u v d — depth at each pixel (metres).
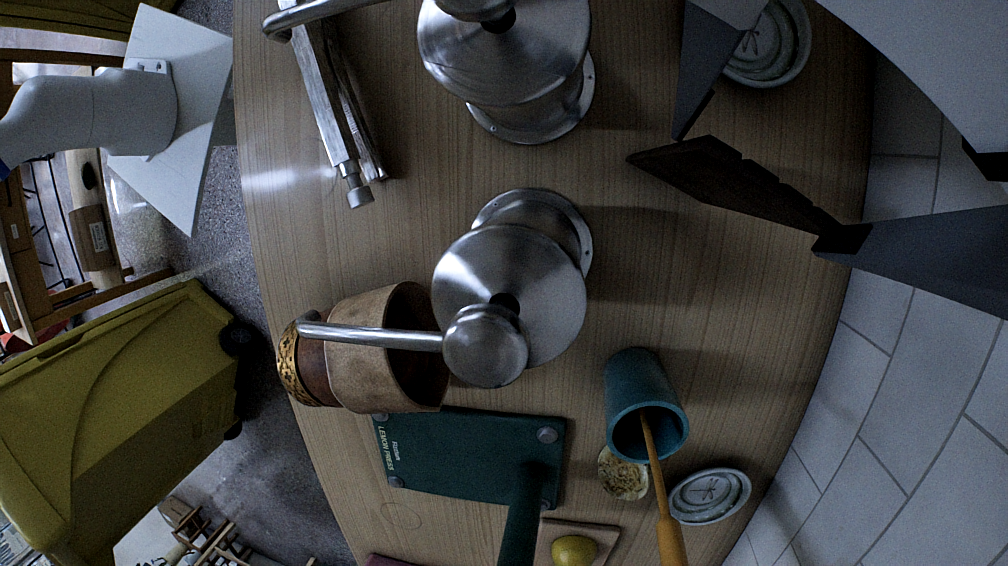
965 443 0.107
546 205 0.272
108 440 0.829
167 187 0.492
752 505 0.338
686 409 0.313
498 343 0.129
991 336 0.100
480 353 0.131
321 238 0.329
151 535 2.625
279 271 0.353
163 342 1.256
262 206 0.332
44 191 1.823
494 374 0.134
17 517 0.445
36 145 0.254
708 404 0.307
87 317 2.144
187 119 0.441
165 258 1.629
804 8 0.166
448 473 0.385
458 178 0.286
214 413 1.444
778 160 0.228
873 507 0.170
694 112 0.107
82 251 1.231
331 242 0.329
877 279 0.204
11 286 0.774
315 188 0.313
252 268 1.498
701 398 0.307
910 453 0.149
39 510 0.508
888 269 0.076
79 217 1.159
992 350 0.099
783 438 0.302
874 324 0.206
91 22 0.815
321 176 0.308
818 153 0.217
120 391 0.978
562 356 0.320
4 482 0.470
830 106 0.202
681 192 0.254
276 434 1.879
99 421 0.847
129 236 1.659
